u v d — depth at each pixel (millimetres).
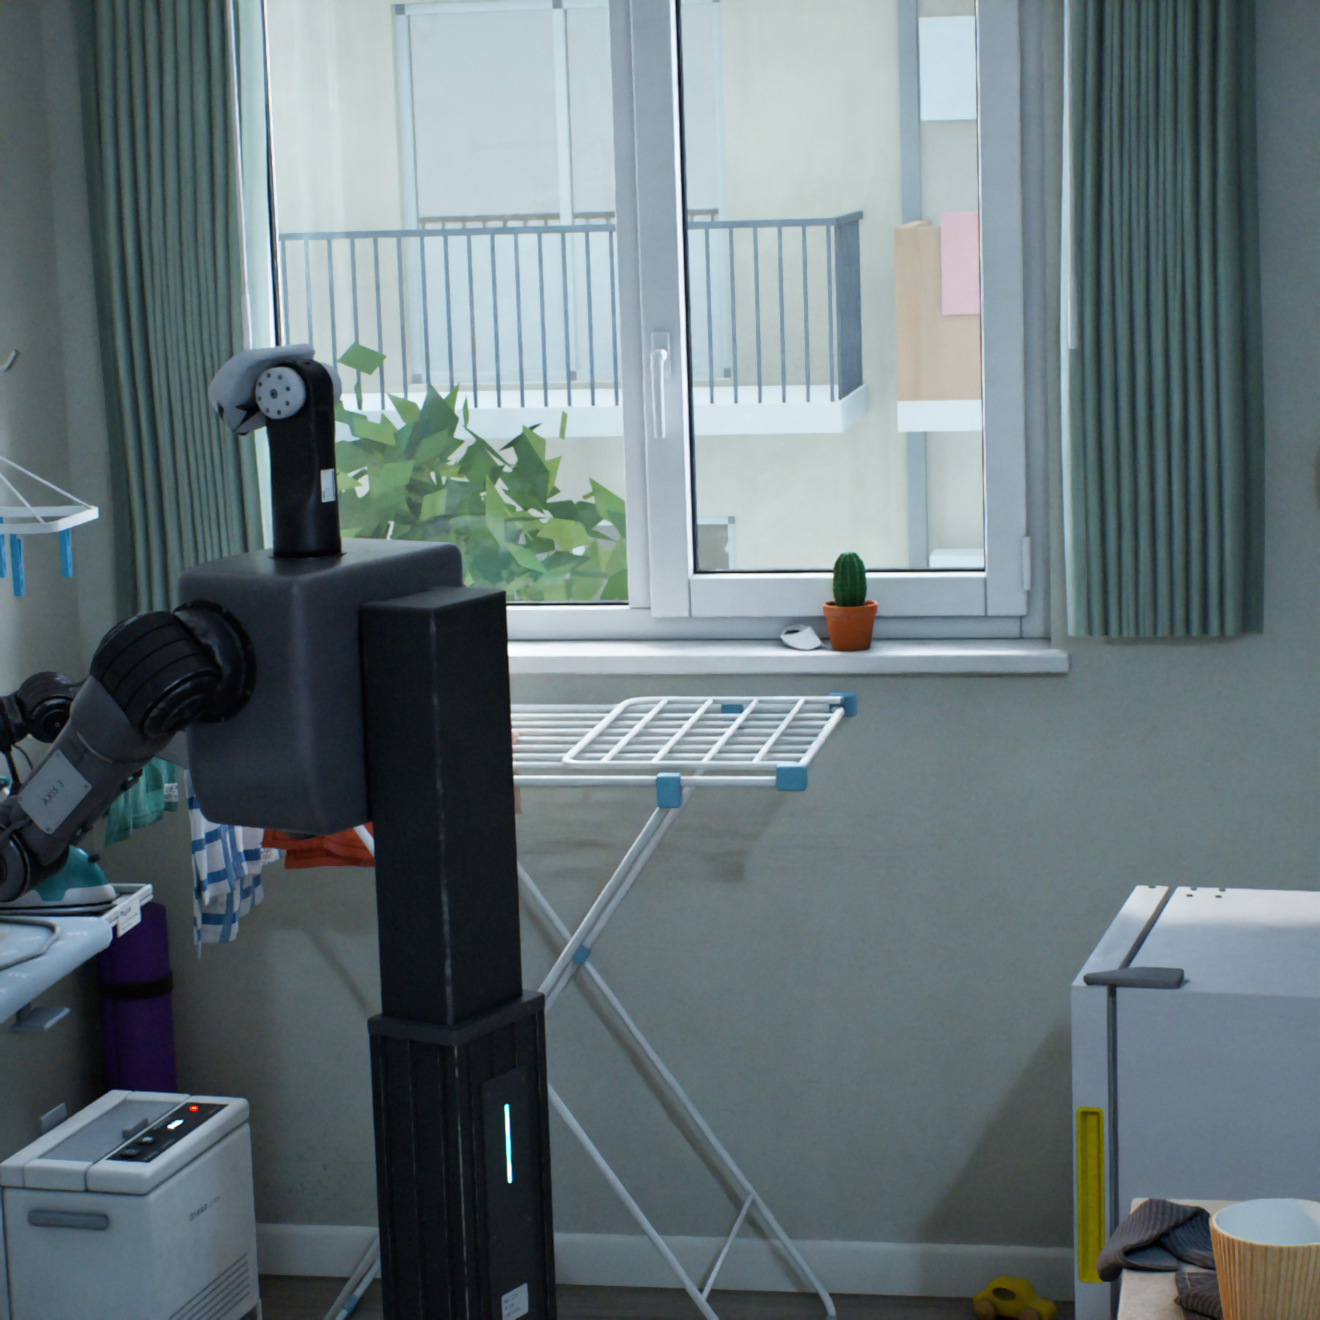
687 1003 5030
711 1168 5069
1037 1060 4945
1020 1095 4959
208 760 3278
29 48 4901
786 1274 5063
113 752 3183
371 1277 5097
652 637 5040
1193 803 4835
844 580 4864
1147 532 4711
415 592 3345
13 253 4837
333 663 3236
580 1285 5125
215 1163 4345
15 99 4846
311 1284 5169
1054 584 4817
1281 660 4776
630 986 5042
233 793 3281
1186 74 4592
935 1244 5021
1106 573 4737
